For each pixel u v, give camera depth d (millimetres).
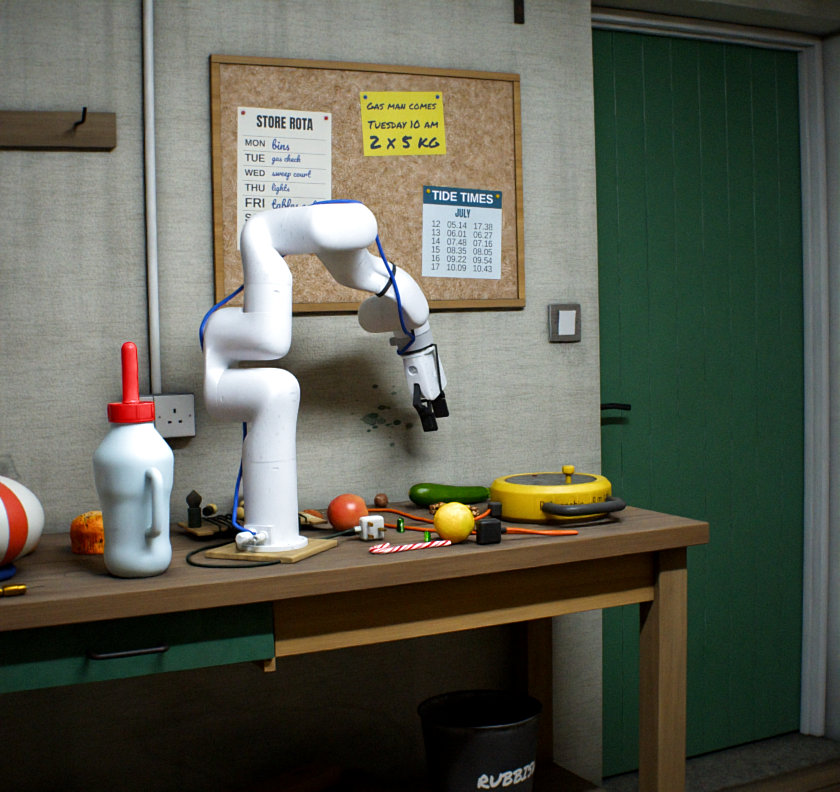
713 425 3541
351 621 2196
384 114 2789
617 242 3367
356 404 2804
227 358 2274
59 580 2055
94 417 2548
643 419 3431
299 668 2773
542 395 3016
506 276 2946
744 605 3626
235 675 2707
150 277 2567
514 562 2280
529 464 3009
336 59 2743
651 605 2493
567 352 3042
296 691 2772
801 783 3343
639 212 3395
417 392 2651
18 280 2466
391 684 2875
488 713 2728
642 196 3397
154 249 2565
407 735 2899
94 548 2278
